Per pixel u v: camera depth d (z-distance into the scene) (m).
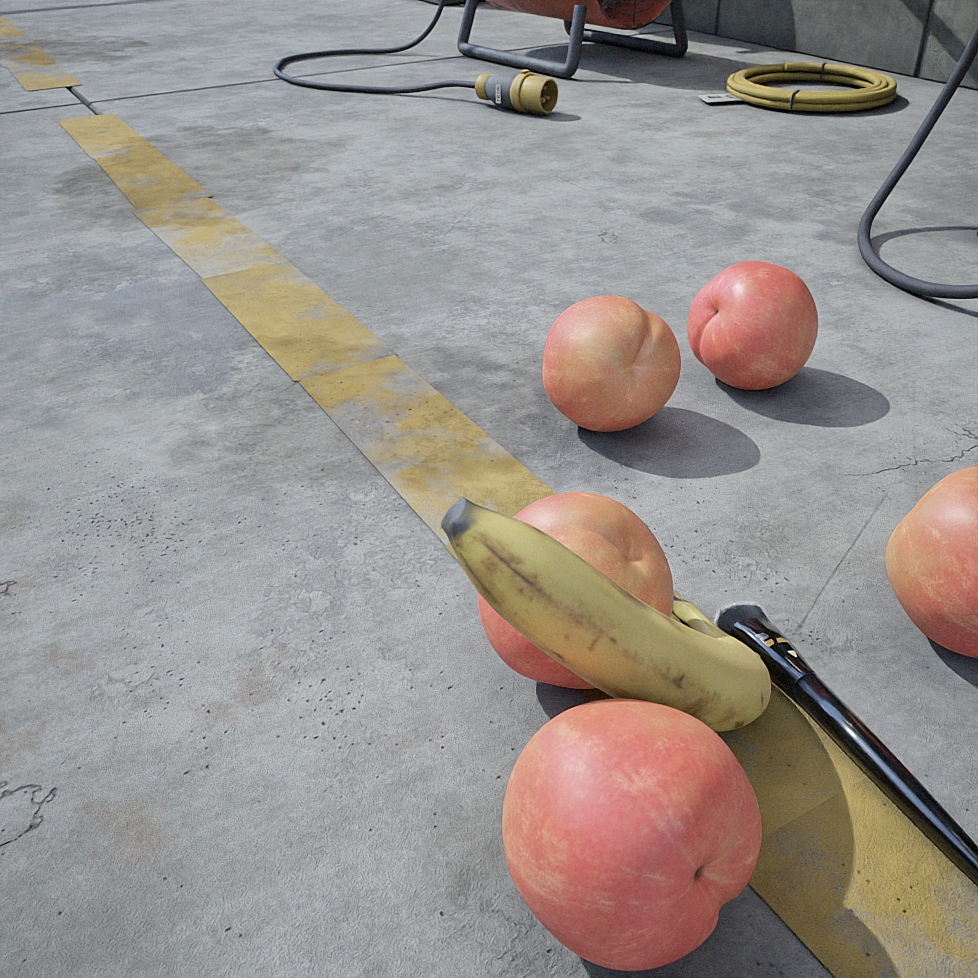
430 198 1.033
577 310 0.592
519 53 1.701
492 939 0.341
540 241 0.920
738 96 1.362
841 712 0.406
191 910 0.352
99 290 0.835
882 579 0.501
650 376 0.579
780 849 0.368
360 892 0.357
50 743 0.418
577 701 0.433
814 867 0.361
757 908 0.349
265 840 0.376
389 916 0.349
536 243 0.916
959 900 0.349
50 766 0.407
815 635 0.467
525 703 0.433
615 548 0.400
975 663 0.450
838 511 0.551
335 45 1.790
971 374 0.686
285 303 0.804
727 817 0.303
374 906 0.352
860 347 0.724
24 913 0.352
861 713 0.426
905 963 0.330
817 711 0.411
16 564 0.521
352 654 0.460
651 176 1.088
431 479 0.581
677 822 0.292
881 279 0.832
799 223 0.952
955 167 1.100
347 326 0.764
